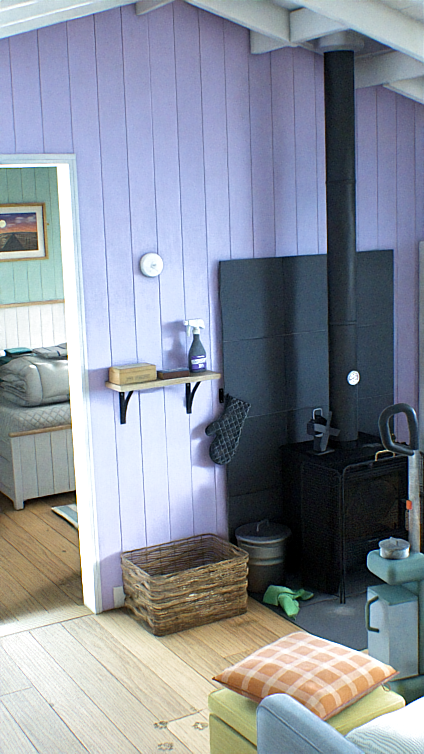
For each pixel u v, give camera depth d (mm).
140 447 4032
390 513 4076
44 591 4281
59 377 5581
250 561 4149
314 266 4313
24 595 4242
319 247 4352
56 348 5955
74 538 4969
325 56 3941
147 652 3656
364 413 4578
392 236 4557
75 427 3955
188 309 4057
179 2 3841
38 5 2859
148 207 3899
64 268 3851
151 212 3908
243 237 4144
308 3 3335
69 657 3633
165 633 3788
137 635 3806
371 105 4392
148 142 3859
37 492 5535
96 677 3469
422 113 4549
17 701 3311
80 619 3974
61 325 7541
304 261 4282
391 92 4439
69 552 4765
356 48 3909
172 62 3862
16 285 7371
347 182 3994
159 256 3927
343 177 3990
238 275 4120
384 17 3506
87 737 3068
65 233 3798
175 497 4151
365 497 4117
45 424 5523
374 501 4021
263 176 4152
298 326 4314
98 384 3895
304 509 4199
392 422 4675
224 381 4159
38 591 4283
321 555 4125
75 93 3677
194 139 3961
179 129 3920
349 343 4118
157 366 4020
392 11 3521
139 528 4083
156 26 3805
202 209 4025
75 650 3690
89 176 3753
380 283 4519
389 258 4526
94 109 3725
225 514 4295
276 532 4158
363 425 4585
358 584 4041
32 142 3620
